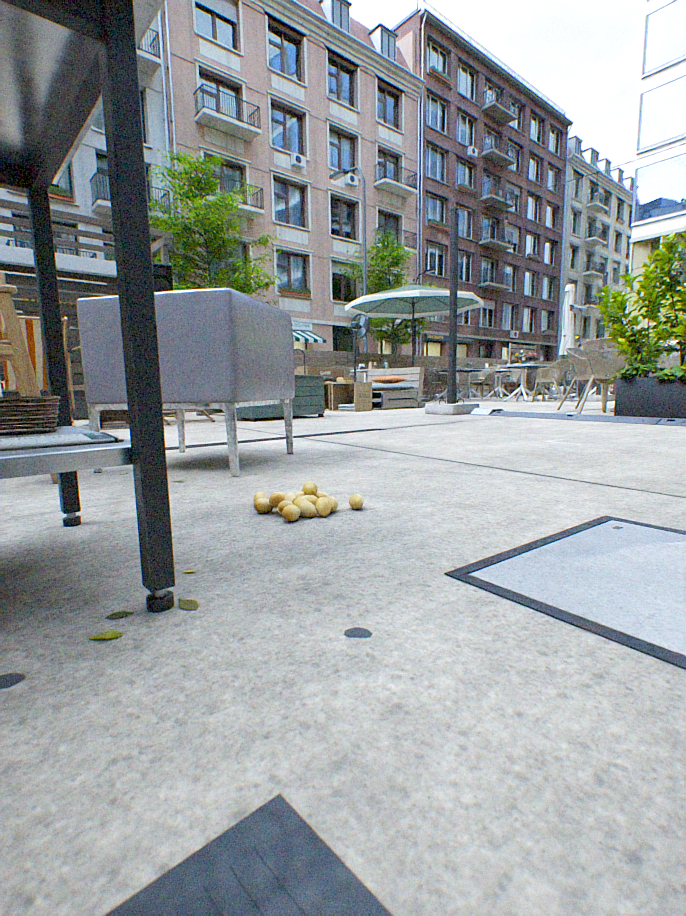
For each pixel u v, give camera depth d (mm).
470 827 371
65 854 355
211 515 1310
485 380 11951
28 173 1093
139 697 536
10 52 727
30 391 1728
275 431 3883
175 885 328
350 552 996
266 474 1927
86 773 430
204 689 548
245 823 376
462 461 2170
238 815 385
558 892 323
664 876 332
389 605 751
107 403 1962
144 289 677
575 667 578
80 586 846
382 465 2099
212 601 776
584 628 665
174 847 359
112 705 523
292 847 353
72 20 602
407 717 496
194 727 487
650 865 339
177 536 1127
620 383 4442
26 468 645
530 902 317
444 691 537
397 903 317
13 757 451
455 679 559
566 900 317
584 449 2496
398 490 1585
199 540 1094
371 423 4564
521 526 1158
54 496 1587
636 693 528
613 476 1759
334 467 2068
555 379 9025
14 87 810
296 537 1103
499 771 424
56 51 726
